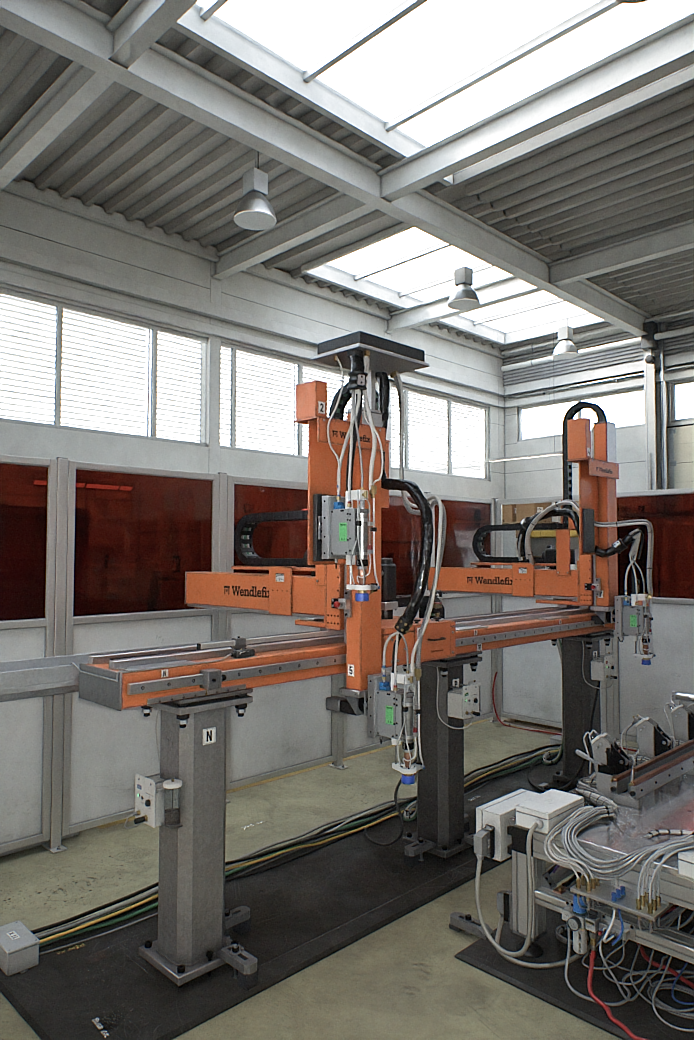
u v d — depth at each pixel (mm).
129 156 7799
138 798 2819
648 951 2983
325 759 5507
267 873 3705
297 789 5083
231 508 4968
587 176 8203
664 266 10626
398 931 3177
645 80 5882
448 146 7280
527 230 9386
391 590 3817
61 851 4024
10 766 3918
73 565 4178
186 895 2793
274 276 10765
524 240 9715
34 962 2870
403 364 3278
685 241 9088
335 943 3042
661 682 6018
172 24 5264
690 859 2469
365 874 3695
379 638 3316
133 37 5397
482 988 2762
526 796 3260
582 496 4803
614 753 3343
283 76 6454
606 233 9526
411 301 12447
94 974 2816
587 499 4850
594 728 5101
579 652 5107
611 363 13487
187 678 2726
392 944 3072
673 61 5654
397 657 3391
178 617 4665
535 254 10081
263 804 4779
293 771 5283
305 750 5392
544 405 14538
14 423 8160
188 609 4719
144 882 3647
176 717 2754
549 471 14359
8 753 3913
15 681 2652
